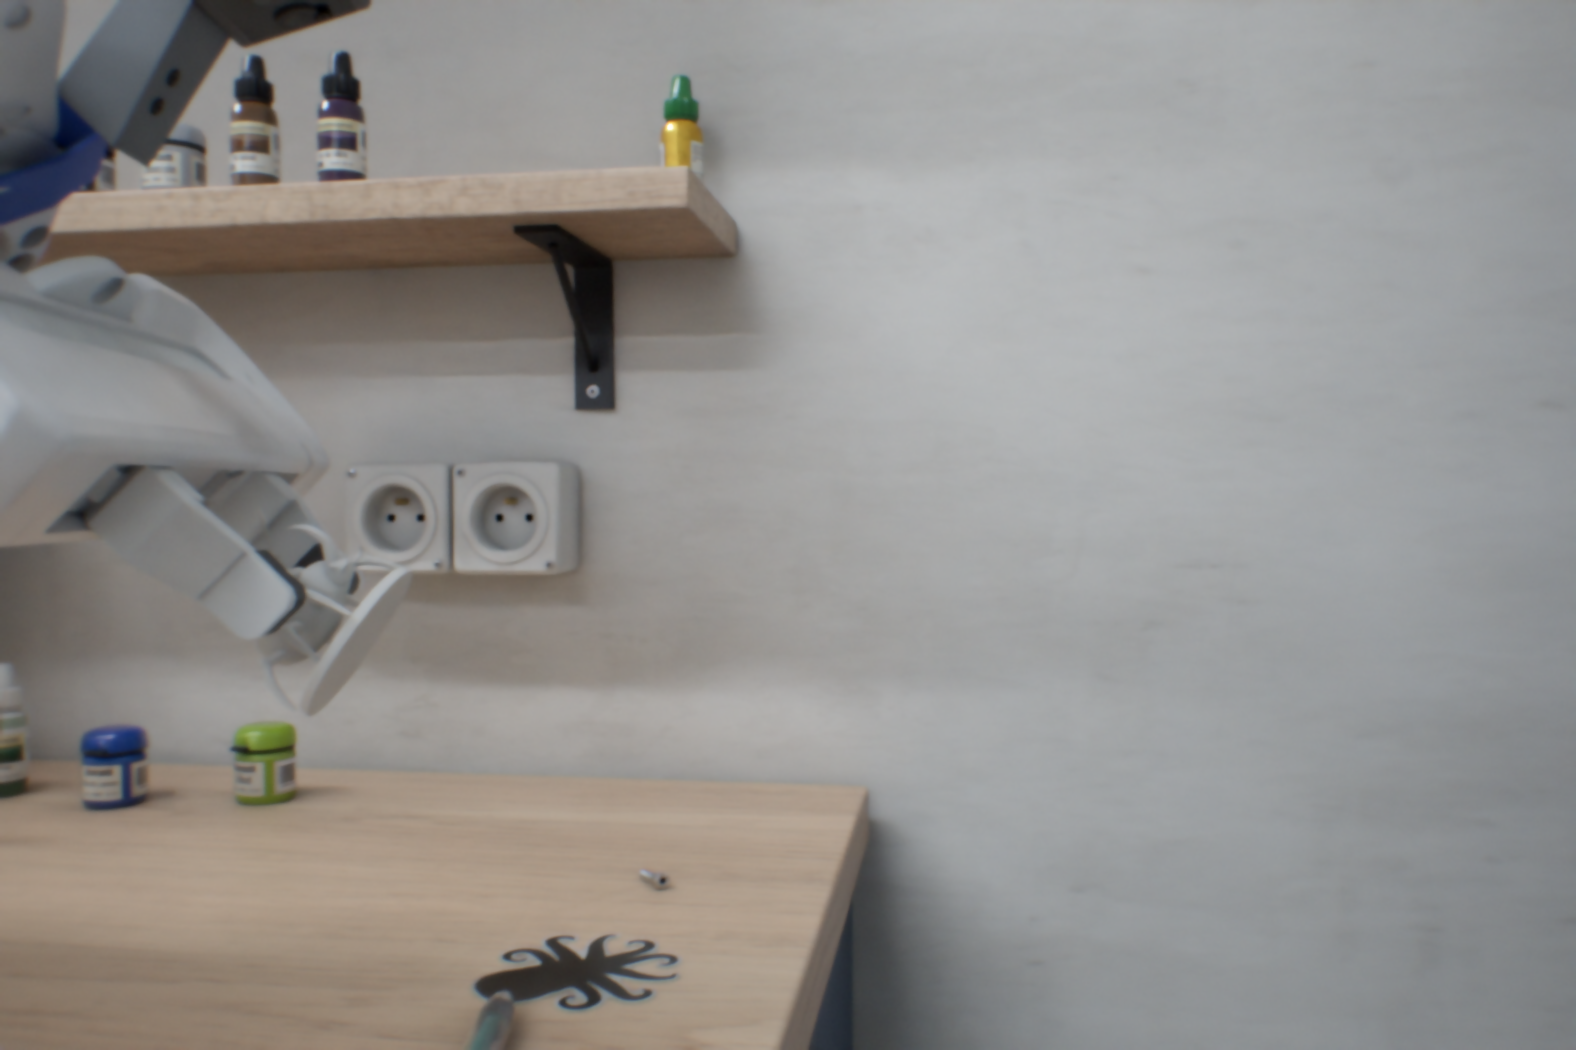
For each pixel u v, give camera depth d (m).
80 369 0.299
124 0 0.336
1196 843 0.716
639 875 0.555
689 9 0.749
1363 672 0.700
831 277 0.740
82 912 0.514
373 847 0.607
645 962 0.455
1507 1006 0.692
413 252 0.729
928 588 0.736
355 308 0.786
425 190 0.641
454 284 0.776
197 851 0.601
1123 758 0.721
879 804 0.743
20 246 0.365
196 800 0.702
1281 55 0.699
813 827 0.640
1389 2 0.689
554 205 0.630
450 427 0.778
